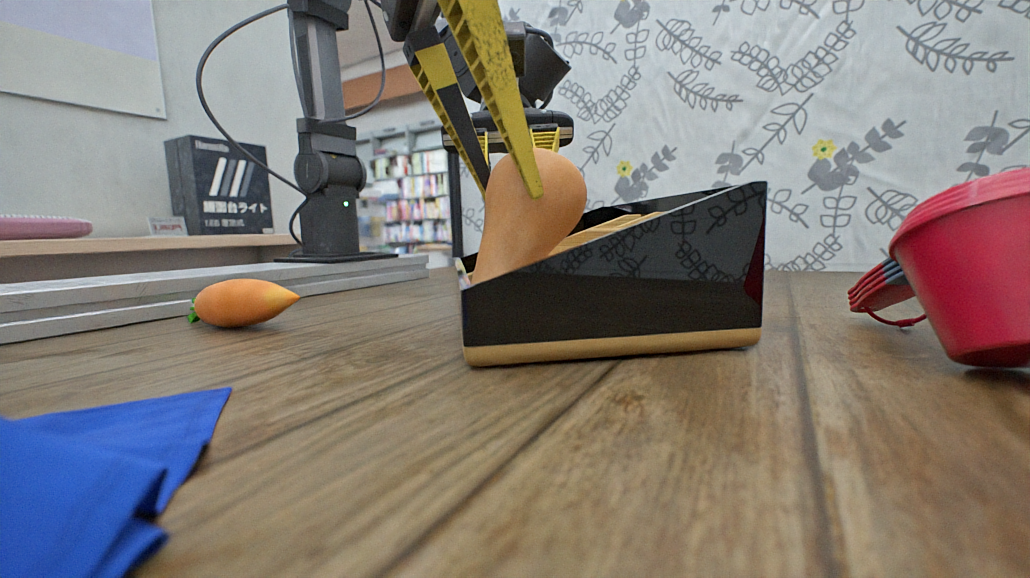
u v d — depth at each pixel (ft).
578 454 0.499
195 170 3.771
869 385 0.681
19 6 3.269
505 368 0.818
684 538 0.361
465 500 0.420
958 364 0.765
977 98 1.898
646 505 0.405
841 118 2.137
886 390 0.659
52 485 0.330
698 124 2.455
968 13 1.880
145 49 3.928
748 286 0.856
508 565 0.337
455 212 3.294
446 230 22.522
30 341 1.167
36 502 0.322
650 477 0.449
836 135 2.155
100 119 3.706
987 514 0.378
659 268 0.825
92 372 0.871
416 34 0.976
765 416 0.583
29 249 2.606
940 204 0.695
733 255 0.844
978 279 0.647
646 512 0.395
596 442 0.526
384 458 0.503
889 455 0.478
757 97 2.300
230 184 4.018
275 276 1.739
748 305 0.861
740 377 0.733
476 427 0.576
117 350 1.042
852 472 0.448
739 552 0.343
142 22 3.903
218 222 3.943
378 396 0.696
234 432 0.583
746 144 2.351
